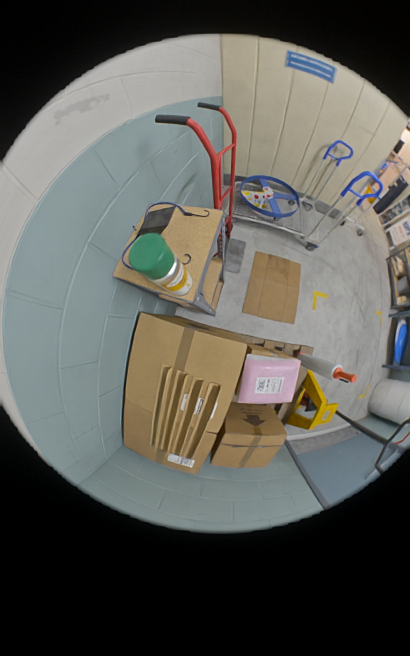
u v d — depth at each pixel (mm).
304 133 662
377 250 1392
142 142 299
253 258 1357
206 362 536
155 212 355
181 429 429
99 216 301
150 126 274
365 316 1144
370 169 569
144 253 182
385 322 1085
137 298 630
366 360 988
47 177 81
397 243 1166
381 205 1398
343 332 1122
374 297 1197
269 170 1251
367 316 1141
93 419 257
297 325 1176
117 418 430
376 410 536
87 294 328
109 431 325
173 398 483
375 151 350
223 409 471
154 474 236
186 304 734
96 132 124
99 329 394
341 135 470
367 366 960
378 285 1238
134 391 487
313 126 547
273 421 625
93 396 309
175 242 402
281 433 484
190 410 465
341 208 1280
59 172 106
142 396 481
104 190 276
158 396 483
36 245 123
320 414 549
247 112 635
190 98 302
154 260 179
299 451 569
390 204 1213
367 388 856
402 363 669
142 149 321
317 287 1265
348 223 1509
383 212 1407
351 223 1513
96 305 374
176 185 662
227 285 1292
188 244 398
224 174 1478
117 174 290
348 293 1233
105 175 250
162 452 366
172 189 643
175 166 570
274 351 834
